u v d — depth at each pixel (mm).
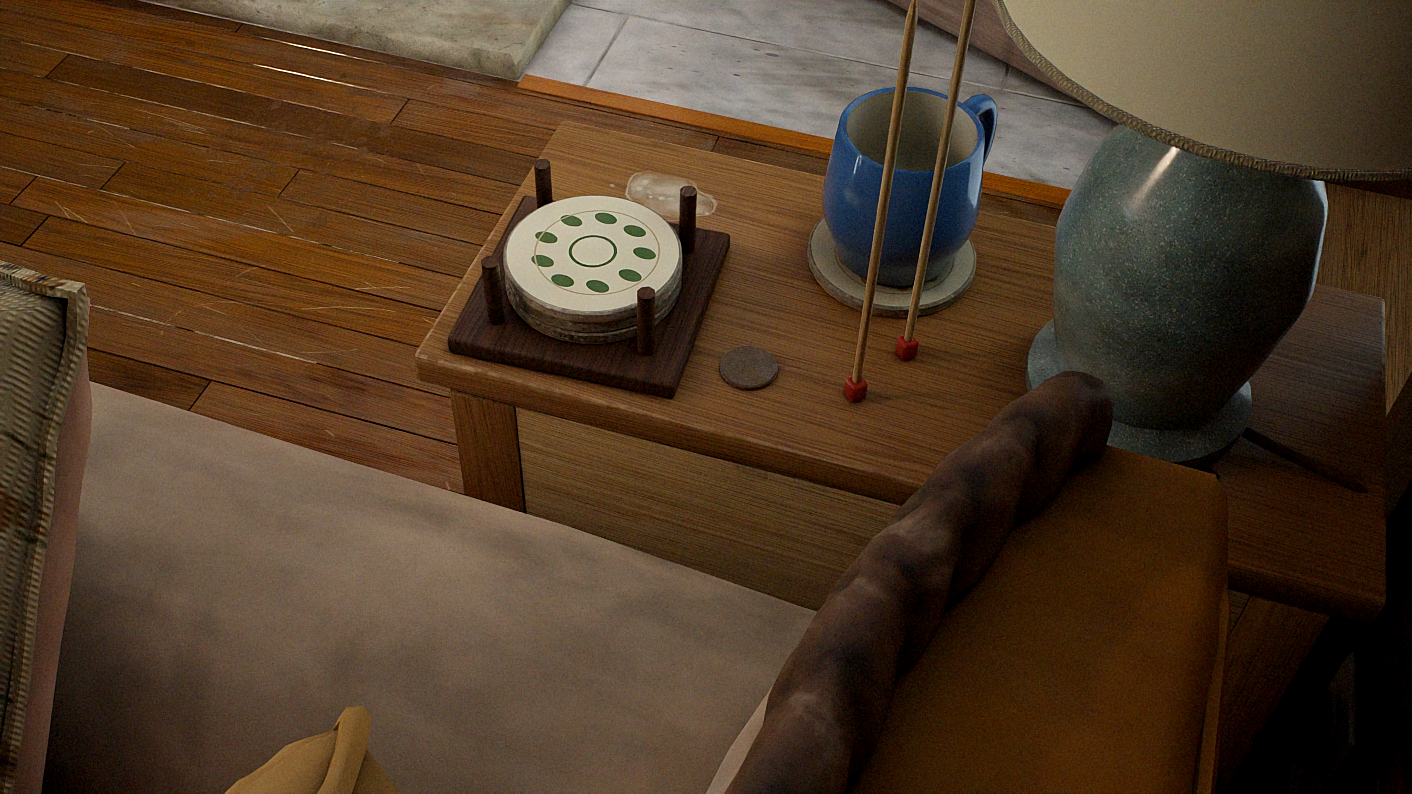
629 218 840
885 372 813
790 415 790
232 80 1981
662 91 1991
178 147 1881
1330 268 1768
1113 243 685
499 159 1883
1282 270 670
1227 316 678
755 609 696
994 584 427
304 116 1932
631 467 825
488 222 1799
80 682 673
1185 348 693
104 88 1962
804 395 800
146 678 666
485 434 843
